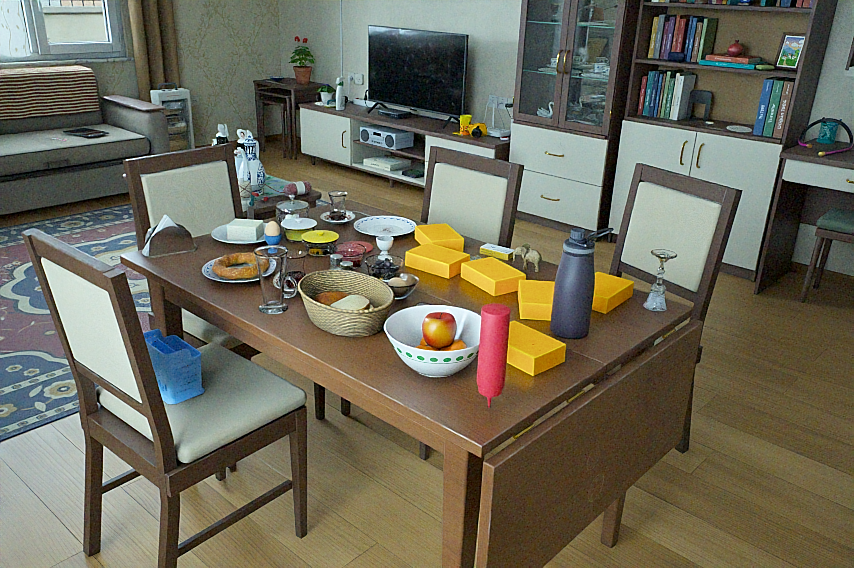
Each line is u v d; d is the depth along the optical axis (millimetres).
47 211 4904
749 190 4013
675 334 1828
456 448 1432
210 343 2250
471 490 1466
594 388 1575
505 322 1344
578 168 4623
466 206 2650
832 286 4126
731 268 4230
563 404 2900
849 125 3935
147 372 1635
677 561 2145
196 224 2583
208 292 1898
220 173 2626
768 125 3912
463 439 1345
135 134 5180
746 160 3984
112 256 4195
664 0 4101
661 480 2484
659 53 4298
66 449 2543
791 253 4240
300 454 2065
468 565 1550
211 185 2606
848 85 3892
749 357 3317
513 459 1354
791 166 3683
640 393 1723
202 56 6338
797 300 3930
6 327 3356
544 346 1588
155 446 1738
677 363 1849
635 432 1769
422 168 5828
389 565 2090
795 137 3952
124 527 2202
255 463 2497
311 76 6690
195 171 2552
